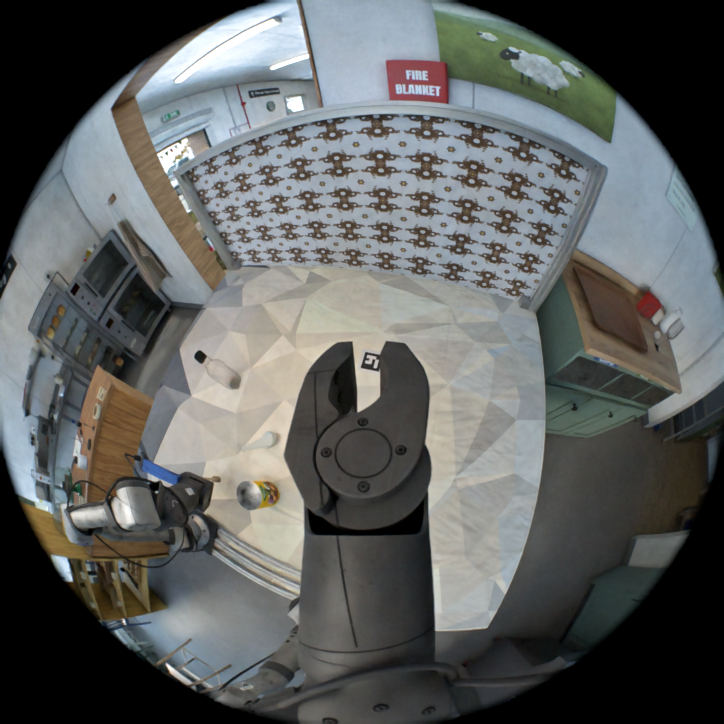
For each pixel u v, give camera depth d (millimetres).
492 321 710
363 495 80
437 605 329
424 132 353
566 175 273
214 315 873
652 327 421
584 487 945
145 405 1004
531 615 504
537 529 915
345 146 439
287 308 827
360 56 217
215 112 1614
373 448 96
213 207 690
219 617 683
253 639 601
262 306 851
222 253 904
